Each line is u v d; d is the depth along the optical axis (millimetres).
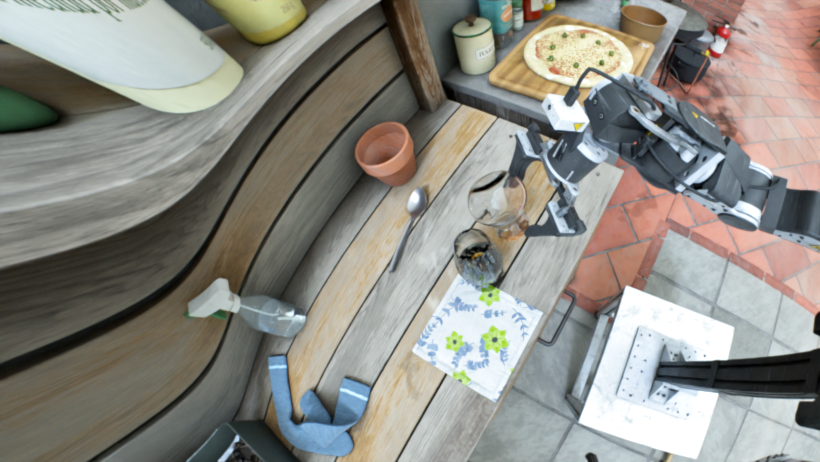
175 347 315
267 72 207
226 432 372
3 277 231
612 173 631
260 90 203
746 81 1950
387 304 545
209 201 291
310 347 516
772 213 331
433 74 618
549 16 790
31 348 255
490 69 725
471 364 510
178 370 330
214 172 283
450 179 630
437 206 609
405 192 621
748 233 1509
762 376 395
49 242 160
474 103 772
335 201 593
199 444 403
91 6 158
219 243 334
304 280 560
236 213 355
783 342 1313
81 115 183
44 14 155
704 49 1837
